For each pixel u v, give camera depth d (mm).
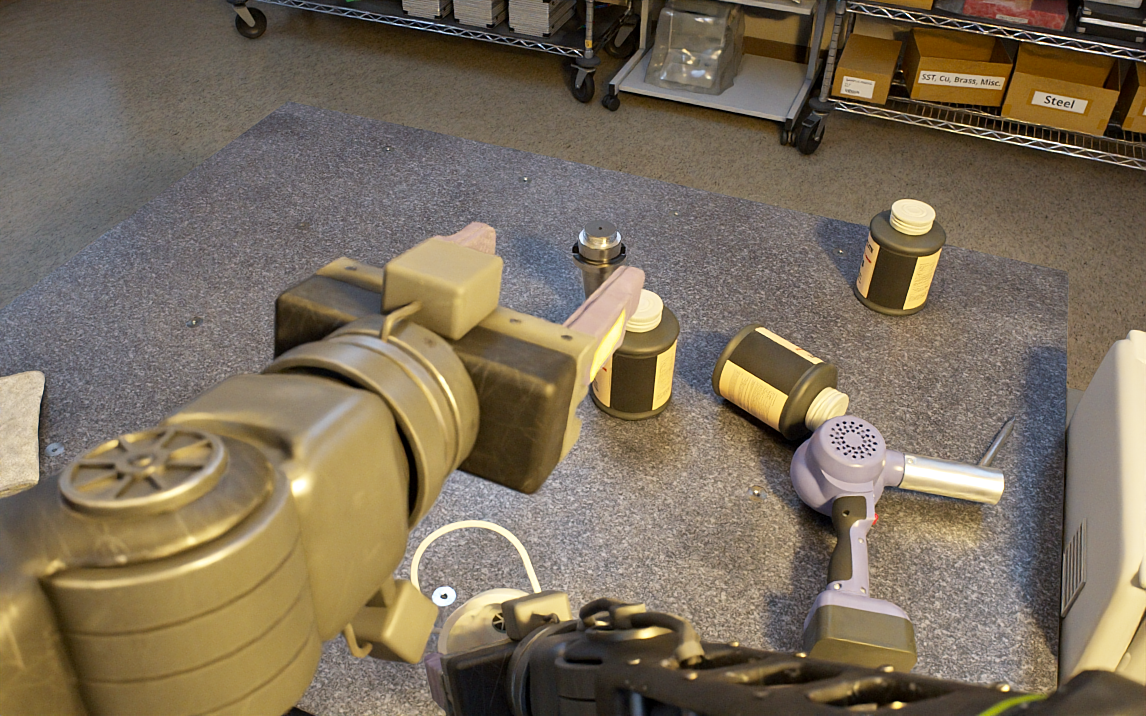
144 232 1308
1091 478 905
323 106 3499
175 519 216
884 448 893
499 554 908
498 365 329
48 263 2750
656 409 1045
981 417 1054
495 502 956
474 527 932
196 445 239
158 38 3958
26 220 2918
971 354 1134
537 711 448
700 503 958
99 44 3911
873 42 3266
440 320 337
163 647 214
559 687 401
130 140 3300
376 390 290
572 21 3578
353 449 264
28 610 200
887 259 1145
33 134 3330
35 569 206
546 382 325
